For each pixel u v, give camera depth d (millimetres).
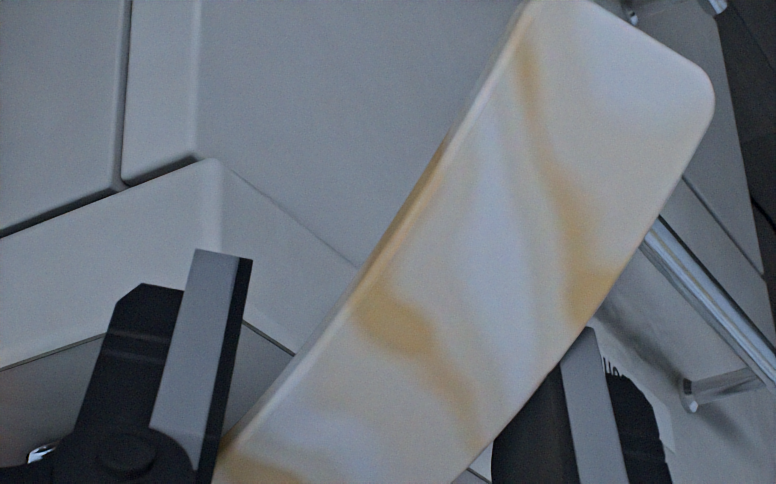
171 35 293
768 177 1822
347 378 156
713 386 497
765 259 1998
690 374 520
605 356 445
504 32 146
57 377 280
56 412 294
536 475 154
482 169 147
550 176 149
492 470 177
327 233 312
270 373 282
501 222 149
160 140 281
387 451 163
